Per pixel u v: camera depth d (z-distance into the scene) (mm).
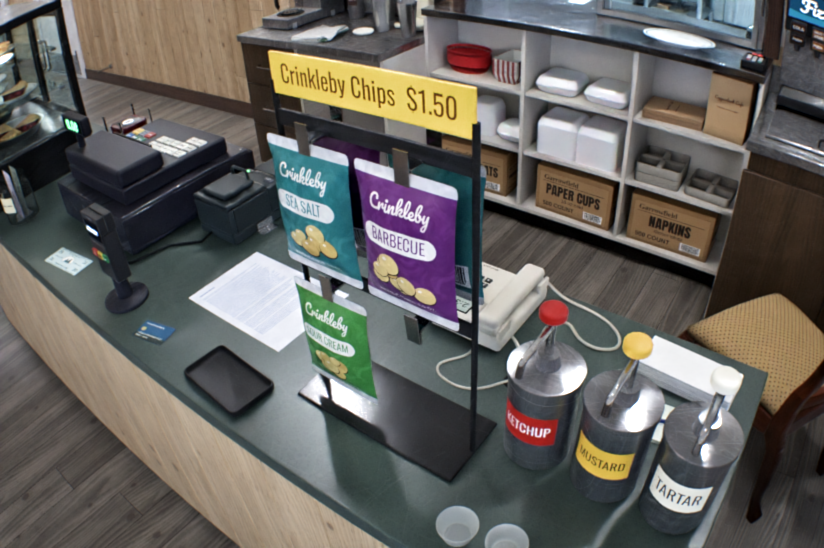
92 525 1823
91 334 1480
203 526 1851
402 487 939
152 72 5118
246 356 1189
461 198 751
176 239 1542
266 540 1450
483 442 1004
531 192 3193
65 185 1587
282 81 802
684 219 2629
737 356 1731
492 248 3041
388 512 903
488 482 939
